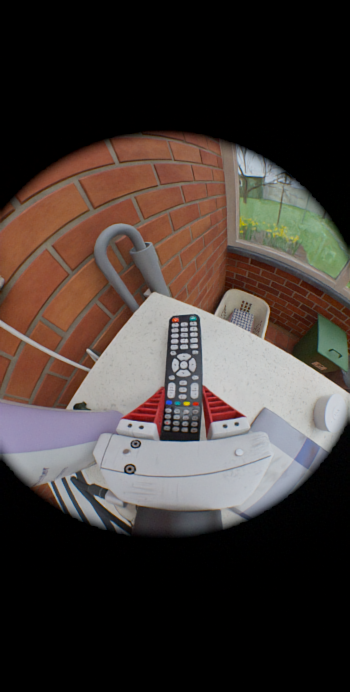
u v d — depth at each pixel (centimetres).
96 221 15.2
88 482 10.6
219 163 21.5
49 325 17.8
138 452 6.3
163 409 13.4
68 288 18.1
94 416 11.2
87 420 9.7
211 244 51.1
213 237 49.6
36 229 8.6
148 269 24.6
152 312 24.3
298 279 48.6
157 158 11.7
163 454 6.1
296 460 5.7
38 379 18.2
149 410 11.2
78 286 19.5
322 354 36.5
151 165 12.7
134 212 19.1
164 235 28.8
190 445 6.6
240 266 77.1
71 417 8.3
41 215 7.9
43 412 6.1
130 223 20.2
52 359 20.5
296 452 6.3
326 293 35.8
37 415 5.3
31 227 7.8
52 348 19.6
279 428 8.8
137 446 6.8
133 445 6.8
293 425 8.8
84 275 19.4
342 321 33.4
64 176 6.0
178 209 26.4
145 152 9.4
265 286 74.2
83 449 6.6
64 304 18.8
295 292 56.8
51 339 18.8
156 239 27.8
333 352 32.8
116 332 33.0
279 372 13.1
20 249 8.2
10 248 6.9
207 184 26.4
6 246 6.3
